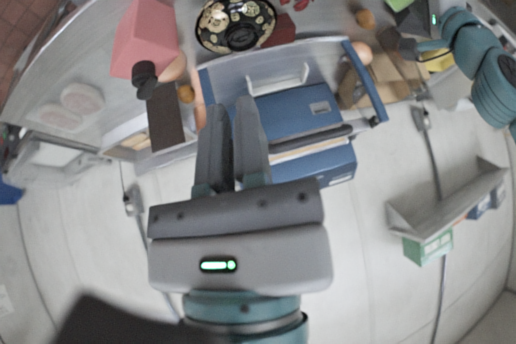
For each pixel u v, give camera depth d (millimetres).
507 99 51
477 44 61
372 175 774
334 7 283
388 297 734
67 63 197
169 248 88
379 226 760
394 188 764
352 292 750
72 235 848
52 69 181
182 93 440
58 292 845
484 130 725
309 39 375
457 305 674
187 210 94
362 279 751
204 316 64
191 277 79
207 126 128
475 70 86
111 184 841
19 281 655
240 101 130
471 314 639
